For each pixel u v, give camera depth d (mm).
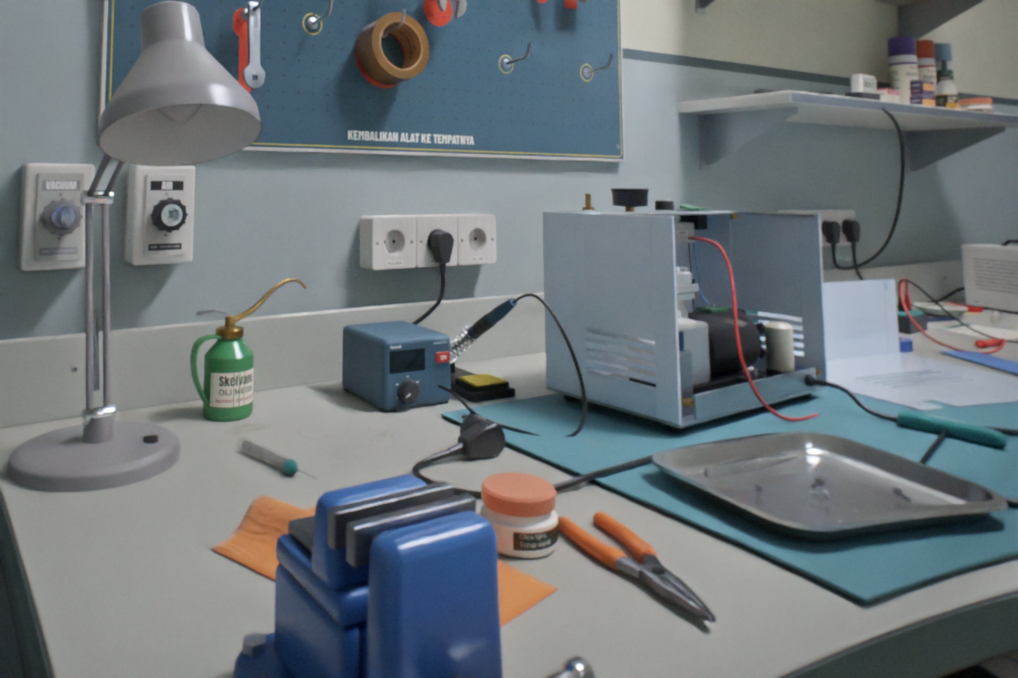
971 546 654
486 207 1360
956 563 623
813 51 1909
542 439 876
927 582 602
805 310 1103
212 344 1063
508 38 1394
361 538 378
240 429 923
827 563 601
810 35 1907
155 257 1010
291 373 1119
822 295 1086
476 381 1067
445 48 1320
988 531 686
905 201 2072
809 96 1462
